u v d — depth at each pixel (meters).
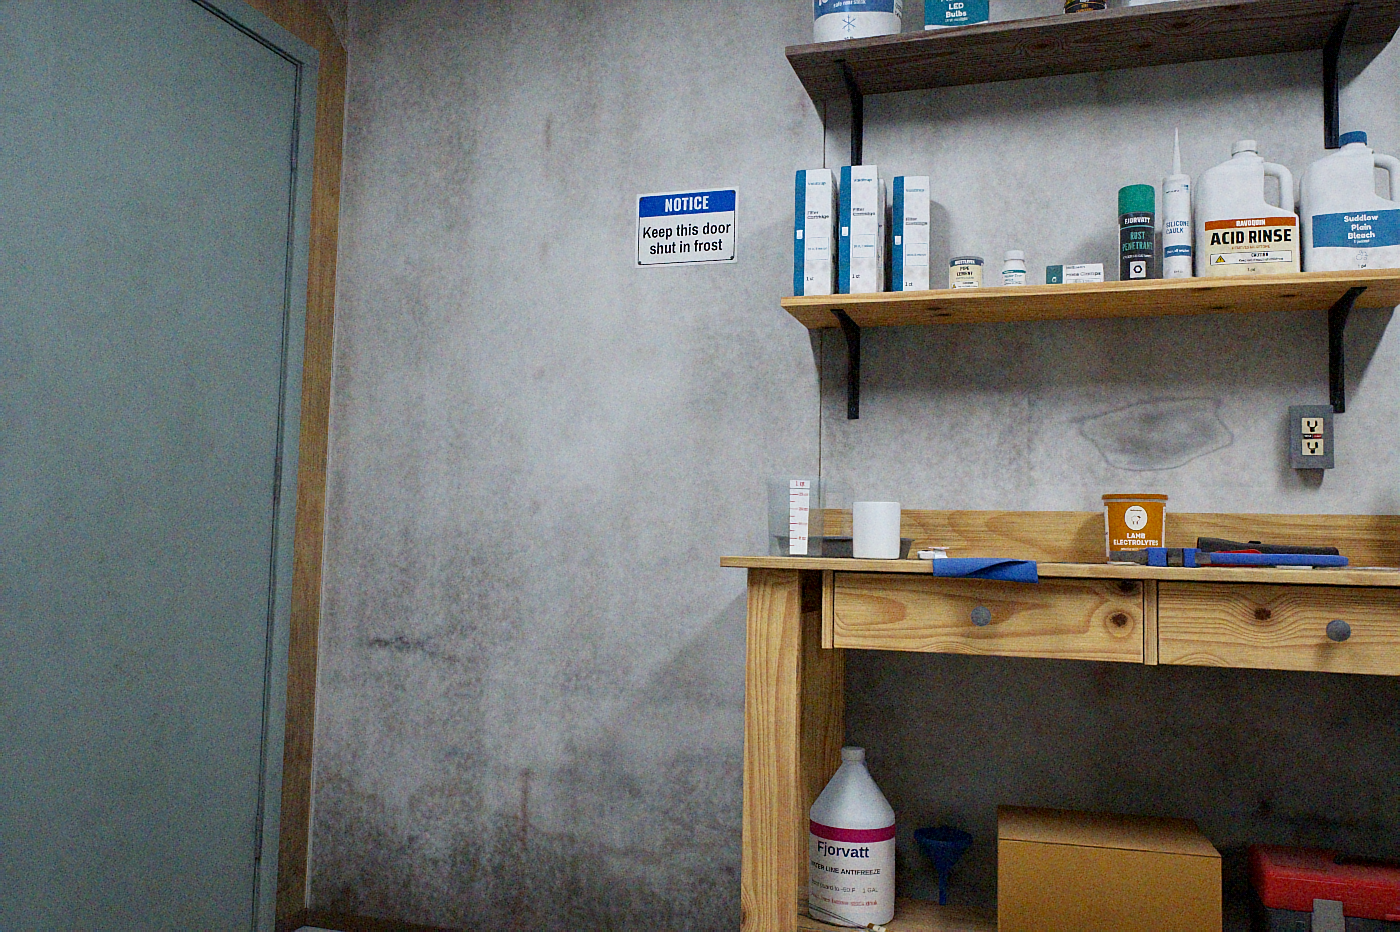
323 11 2.789
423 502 2.706
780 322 2.469
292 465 2.653
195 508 2.383
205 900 2.408
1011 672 2.263
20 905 1.987
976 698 2.279
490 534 2.644
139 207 2.243
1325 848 2.069
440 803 2.628
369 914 2.662
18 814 1.984
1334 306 2.092
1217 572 1.701
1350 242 1.979
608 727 2.516
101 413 2.154
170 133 2.320
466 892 2.590
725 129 2.545
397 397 2.752
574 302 2.626
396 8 2.844
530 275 2.667
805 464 2.426
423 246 2.763
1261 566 2.118
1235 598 1.716
